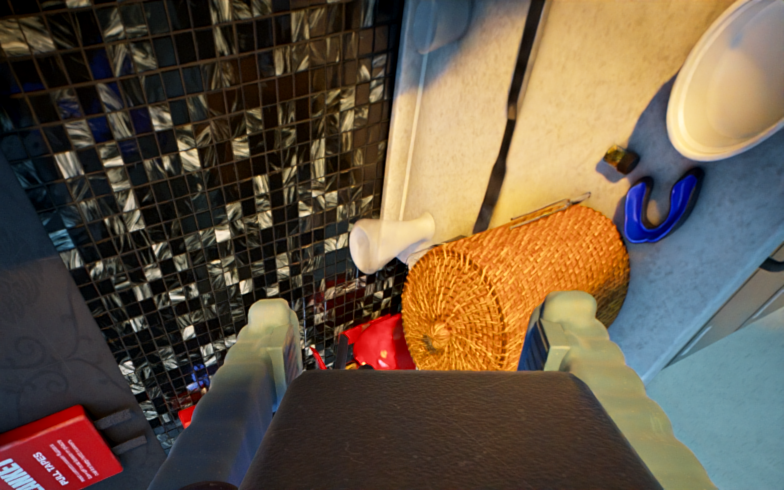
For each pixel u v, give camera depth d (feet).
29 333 2.066
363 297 2.968
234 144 1.886
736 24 1.109
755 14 1.103
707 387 3.980
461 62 1.831
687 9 1.225
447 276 1.569
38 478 2.601
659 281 1.535
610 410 0.323
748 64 1.161
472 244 1.495
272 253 2.371
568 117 1.570
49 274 1.920
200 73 1.660
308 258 2.515
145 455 3.088
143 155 1.757
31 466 2.508
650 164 1.424
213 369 2.789
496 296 1.419
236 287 2.421
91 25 1.445
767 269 1.463
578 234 1.529
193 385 2.806
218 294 2.398
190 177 1.898
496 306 1.435
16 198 1.675
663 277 1.520
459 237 2.172
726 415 3.949
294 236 2.359
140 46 1.532
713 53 1.162
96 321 2.170
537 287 1.462
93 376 2.408
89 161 1.688
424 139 2.157
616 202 1.548
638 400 0.331
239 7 1.585
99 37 1.472
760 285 1.851
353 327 3.142
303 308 2.781
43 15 1.388
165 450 3.134
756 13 1.100
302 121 1.957
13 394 2.254
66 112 1.560
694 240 1.407
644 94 1.370
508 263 1.449
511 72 1.676
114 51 1.511
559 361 0.422
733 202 1.297
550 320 0.468
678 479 0.256
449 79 1.909
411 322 1.881
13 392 2.246
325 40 1.784
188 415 2.871
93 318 2.156
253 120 1.855
